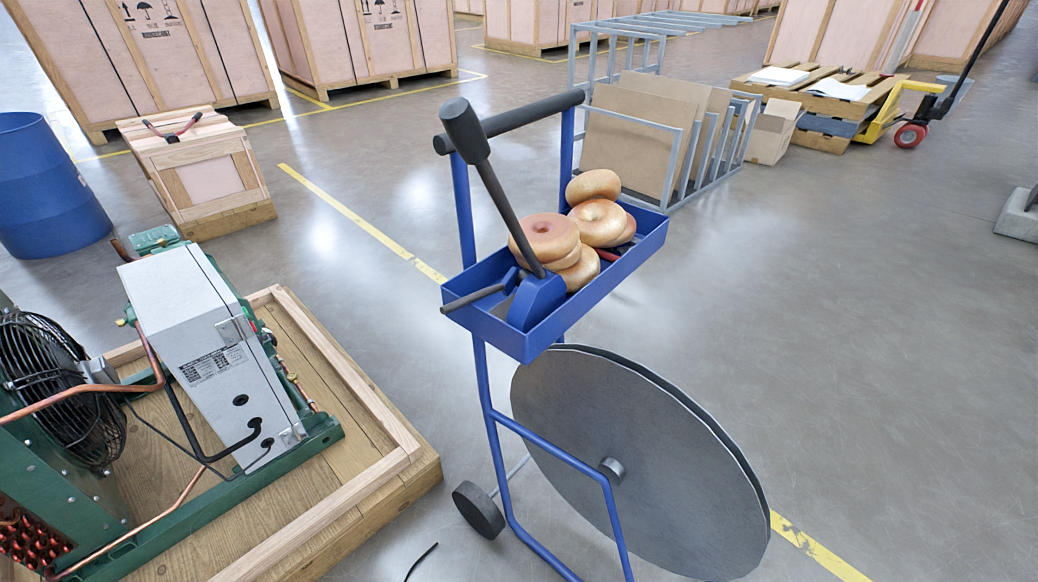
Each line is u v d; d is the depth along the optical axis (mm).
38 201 2135
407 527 1201
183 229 2286
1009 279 2085
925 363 1667
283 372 1411
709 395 1551
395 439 1216
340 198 2785
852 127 3212
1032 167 3137
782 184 2927
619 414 845
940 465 1339
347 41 4421
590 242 751
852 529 1193
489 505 1098
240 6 3829
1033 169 3109
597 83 2735
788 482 1299
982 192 2822
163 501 1127
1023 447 1387
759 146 3135
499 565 1127
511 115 646
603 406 866
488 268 730
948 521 1209
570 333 1803
